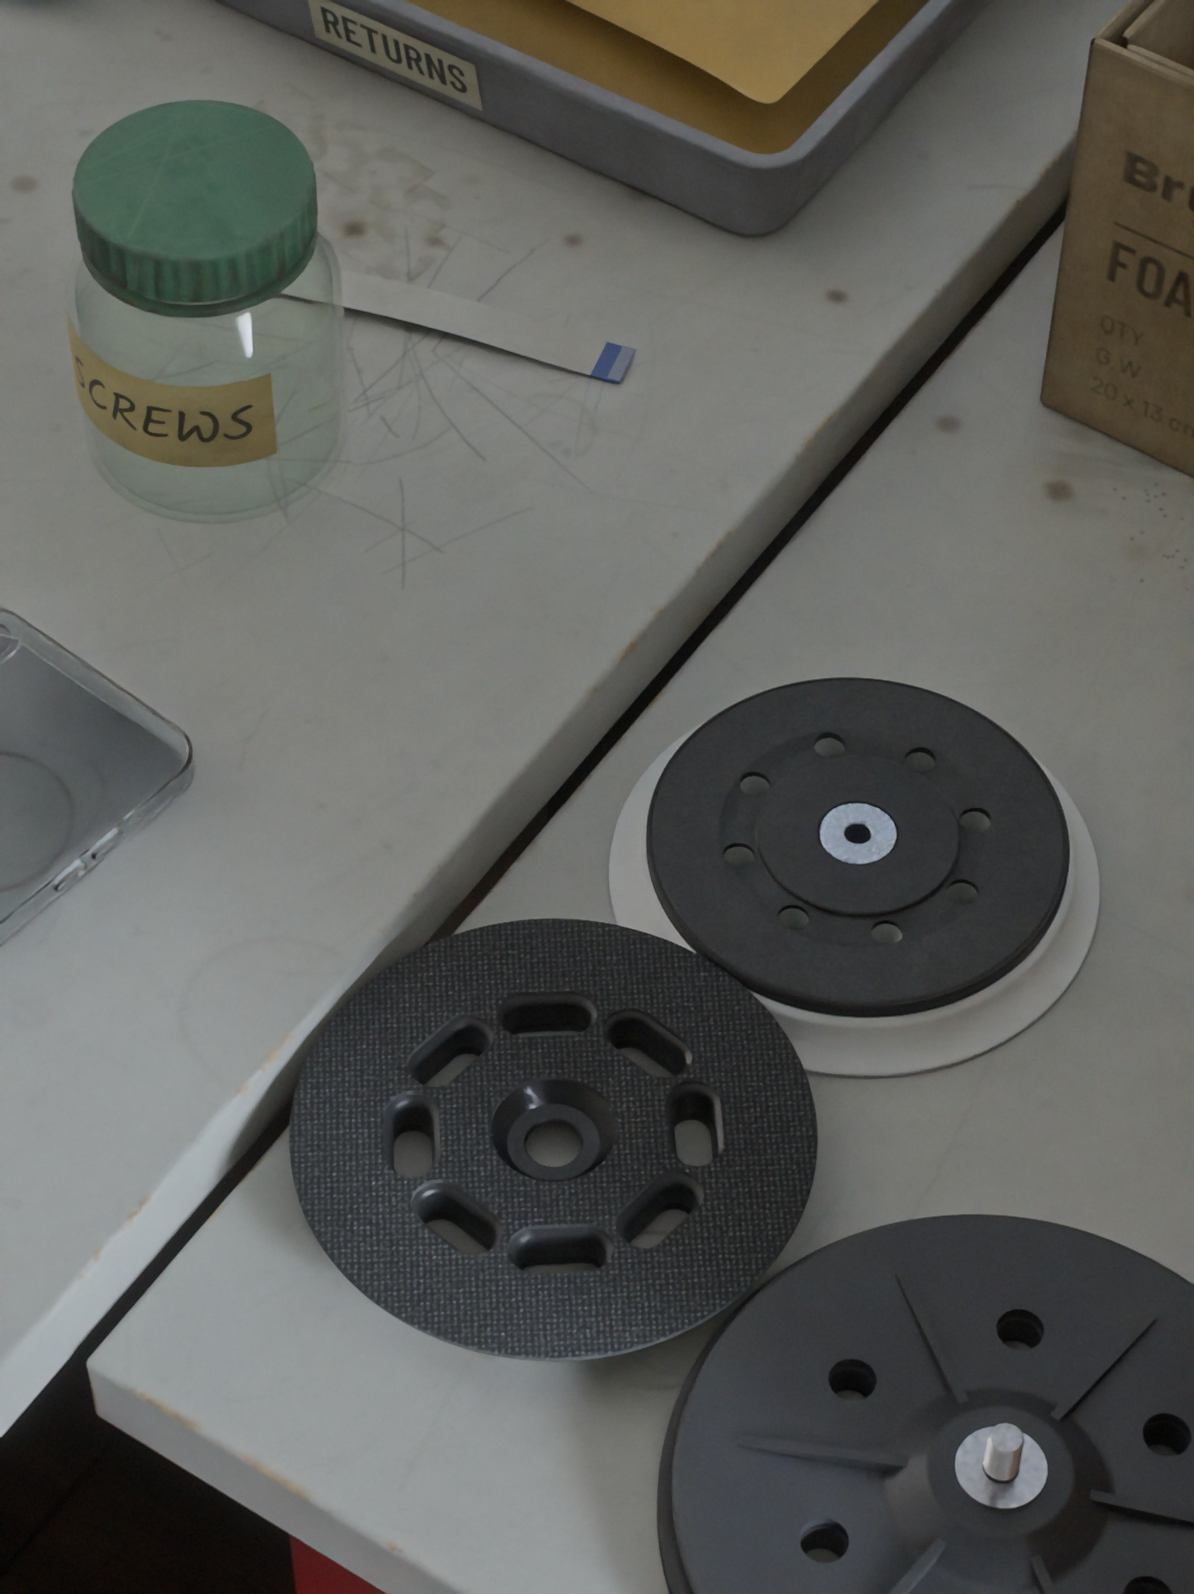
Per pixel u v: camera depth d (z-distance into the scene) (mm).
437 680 970
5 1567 1637
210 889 927
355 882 929
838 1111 911
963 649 1005
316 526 1004
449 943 923
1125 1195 897
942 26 1100
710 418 1031
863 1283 863
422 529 1004
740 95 1082
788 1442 835
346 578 992
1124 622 1012
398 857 934
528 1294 860
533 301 1059
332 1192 877
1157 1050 923
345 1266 864
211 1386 862
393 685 969
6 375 1039
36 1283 855
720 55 1056
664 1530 828
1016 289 1093
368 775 950
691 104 1081
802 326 1054
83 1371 1699
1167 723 990
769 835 942
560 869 957
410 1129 904
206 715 962
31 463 1018
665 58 1088
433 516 1007
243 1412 857
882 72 1062
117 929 919
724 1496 829
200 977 910
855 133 1083
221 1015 903
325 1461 850
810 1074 918
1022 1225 874
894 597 1017
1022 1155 903
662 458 1021
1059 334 1039
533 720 962
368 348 1047
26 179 1089
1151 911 950
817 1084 916
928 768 967
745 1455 835
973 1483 821
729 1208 875
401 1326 872
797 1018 915
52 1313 852
